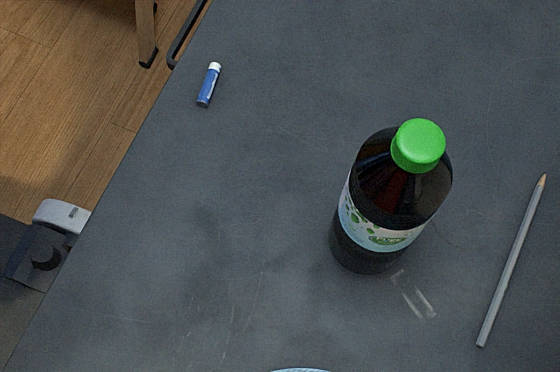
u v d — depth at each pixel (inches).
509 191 24.94
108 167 62.20
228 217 23.94
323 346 22.58
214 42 26.38
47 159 62.12
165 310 22.67
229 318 22.71
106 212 23.73
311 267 23.49
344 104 25.78
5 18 67.00
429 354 22.70
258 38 26.57
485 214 24.57
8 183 61.09
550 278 23.88
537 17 27.72
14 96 64.12
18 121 63.25
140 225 23.64
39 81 64.82
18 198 60.66
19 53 65.74
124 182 24.16
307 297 23.12
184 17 68.29
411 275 23.61
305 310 22.96
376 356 22.57
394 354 22.63
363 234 19.80
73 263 23.04
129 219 23.69
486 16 27.58
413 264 23.75
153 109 25.23
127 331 22.36
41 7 67.68
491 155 25.41
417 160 16.34
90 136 63.16
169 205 23.96
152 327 22.45
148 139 24.79
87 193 61.21
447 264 23.83
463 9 27.63
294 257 23.58
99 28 67.25
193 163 24.57
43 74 65.11
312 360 22.40
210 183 24.34
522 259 24.06
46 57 65.78
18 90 64.36
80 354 22.02
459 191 24.82
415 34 27.07
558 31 27.54
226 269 23.28
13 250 52.23
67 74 65.26
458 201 24.68
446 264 23.82
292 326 22.74
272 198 24.29
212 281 23.11
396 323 22.99
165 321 22.55
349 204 19.35
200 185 24.29
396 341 22.78
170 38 67.34
